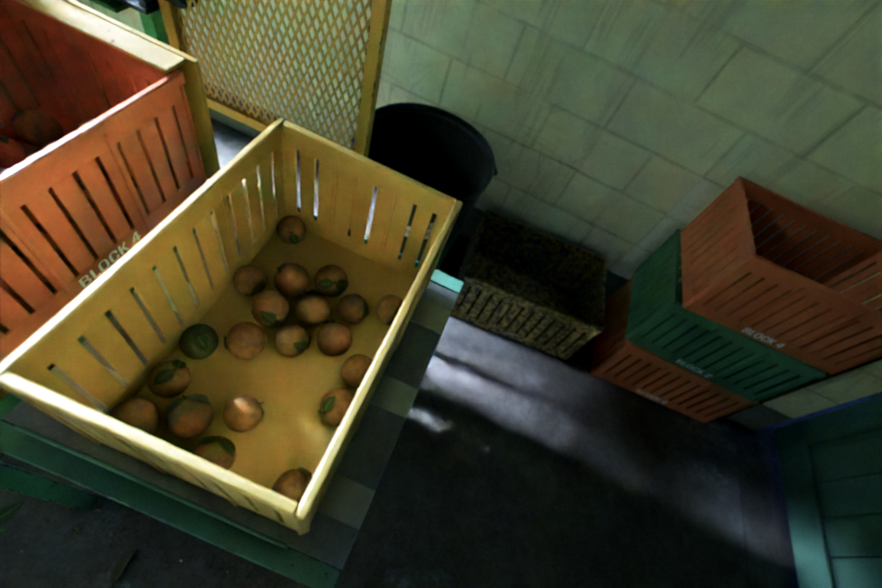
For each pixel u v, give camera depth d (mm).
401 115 1620
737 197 1427
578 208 1853
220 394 815
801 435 1900
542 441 1719
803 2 1136
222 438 733
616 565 1536
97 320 601
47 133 959
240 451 772
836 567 1583
